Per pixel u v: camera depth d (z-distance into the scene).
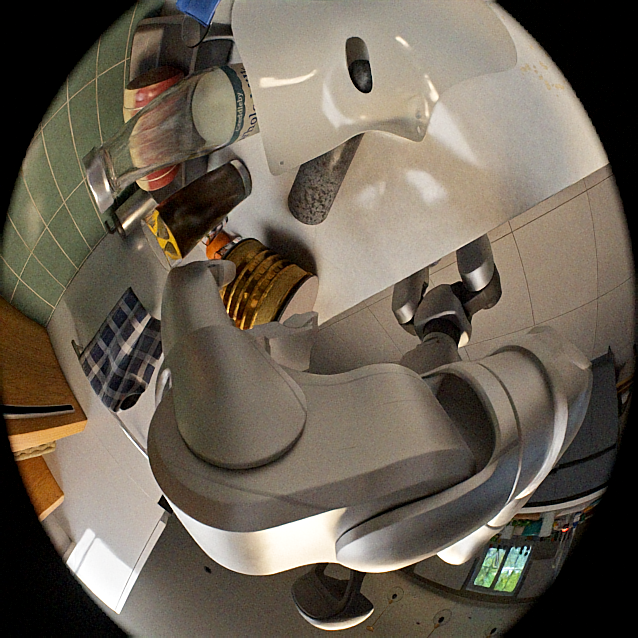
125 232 0.335
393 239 0.200
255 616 0.673
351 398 0.057
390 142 0.137
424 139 0.118
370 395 0.055
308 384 0.064
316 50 0.072
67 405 0.173
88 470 0.196
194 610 0.406
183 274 0.102
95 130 0.114
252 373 0.052
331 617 0.119
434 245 0.175
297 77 0.091
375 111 0.103
